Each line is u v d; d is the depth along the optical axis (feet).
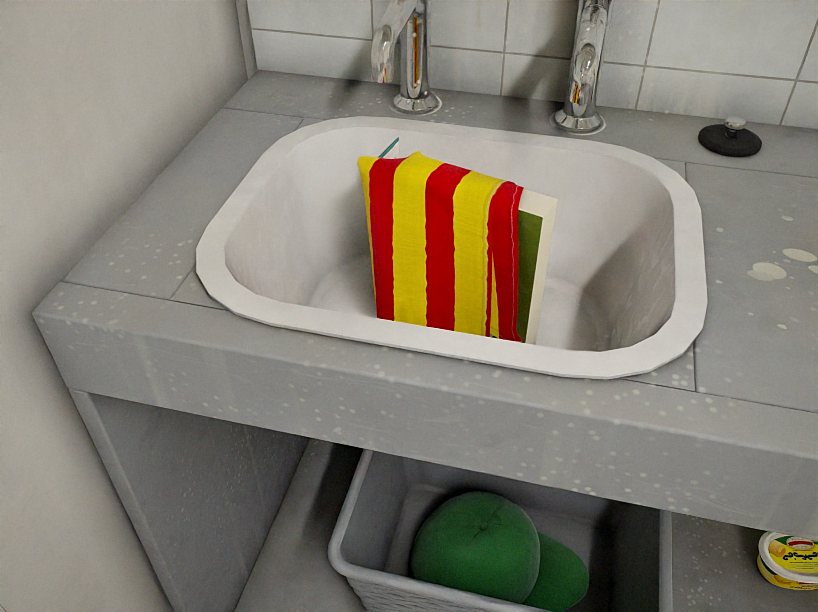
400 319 2.275
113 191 2.258
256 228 2.236
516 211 1.897
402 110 2.656
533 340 2.251
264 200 2.282
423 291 2.201
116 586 2.655
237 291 1.906
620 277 2.433
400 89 2.672
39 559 2.194
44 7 1.853
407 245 2.129
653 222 2.295
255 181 2.294
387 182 2.065
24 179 1.882
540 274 2.046
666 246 2.111
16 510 2.057
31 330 1.999
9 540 2.049
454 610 3.001
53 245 2.030
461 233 2.024
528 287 2.035
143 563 2.824
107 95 2.154
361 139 2.570
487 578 3.261
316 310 1.849
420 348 1.750
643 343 1.752
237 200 2.217
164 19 2.375
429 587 2.861
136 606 2.825
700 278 1.928
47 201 1.978
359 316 1.831
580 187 2.472
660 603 2.818
